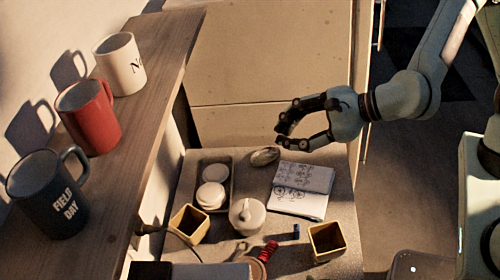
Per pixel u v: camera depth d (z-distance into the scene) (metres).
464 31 0.587
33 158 0.411
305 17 0.952
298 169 1.149
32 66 0.535
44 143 0.566
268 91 1.141
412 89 0.571
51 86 0.589
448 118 2.486
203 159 1.225
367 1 0.898
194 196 1.116
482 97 2.601
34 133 0.539
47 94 0.577
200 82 1.134
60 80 0.617
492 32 0.693
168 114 0.598
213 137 1.303
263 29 0.988
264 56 1.051
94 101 0.473
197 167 1.196
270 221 1.040
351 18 0.943
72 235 0.418
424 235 1.849
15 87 0.493
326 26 0.965
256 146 1.273
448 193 2.018
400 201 2.044
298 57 1.044
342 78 1.083
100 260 0.393
